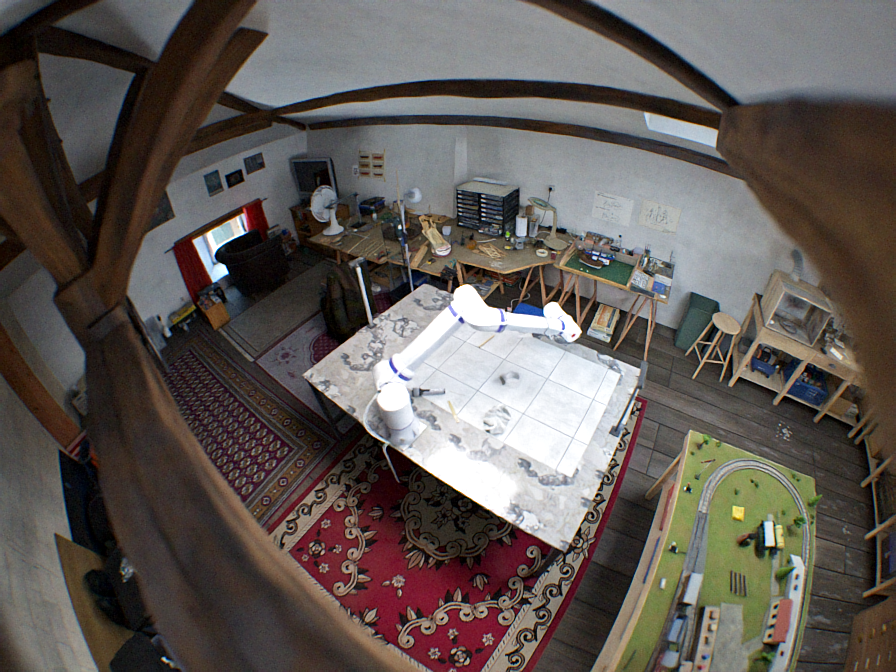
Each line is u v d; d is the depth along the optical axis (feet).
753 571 3.406
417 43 4.256
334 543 6.425
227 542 1.390
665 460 7.809
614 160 9.671
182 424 2.559
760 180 1.633
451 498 7.389
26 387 5.013
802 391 7.939
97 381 2.233
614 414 6.129
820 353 6.840
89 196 5.141
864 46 0.248
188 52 1.767
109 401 2.047
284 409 9.263
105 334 2.884
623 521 6.724
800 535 3.573
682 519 4.364
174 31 1.550
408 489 7.554
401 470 7.935
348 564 6.085
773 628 2.456
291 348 11.301
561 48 3.697
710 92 3.044
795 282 7.262
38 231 1.359
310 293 13.942
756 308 8.897
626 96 4.594
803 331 7.512
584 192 10.902
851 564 4.046
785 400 8.770
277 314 12.870
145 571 1.096
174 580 1.125
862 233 0.524
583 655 4.557
